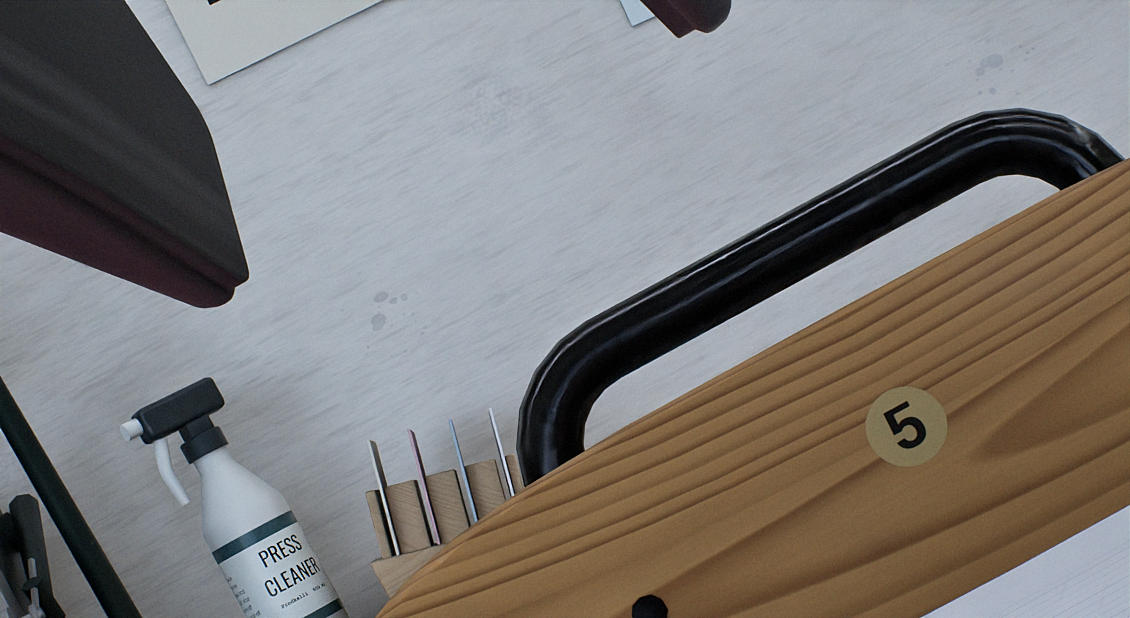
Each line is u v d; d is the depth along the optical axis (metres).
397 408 2.321
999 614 0.420
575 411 0.868
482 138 2.336
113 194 0.137
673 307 0.869
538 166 2.336
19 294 2.316
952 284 0.821
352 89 2.335
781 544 0.812
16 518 2.132
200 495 2.311
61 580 2.304
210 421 2.162
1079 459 0.811
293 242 2.326
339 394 2.320
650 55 2.345
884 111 2.348
